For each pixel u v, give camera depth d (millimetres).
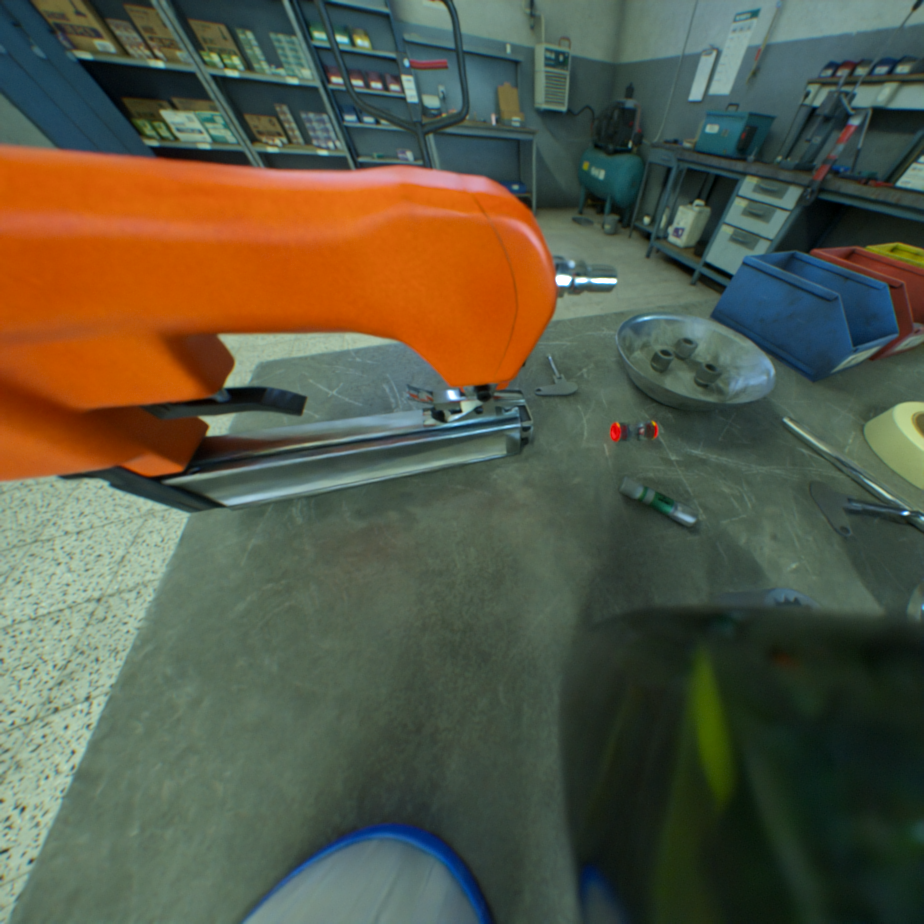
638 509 170
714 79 2491
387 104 3010
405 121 888
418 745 101
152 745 96
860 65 1639
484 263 81
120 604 758
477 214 71
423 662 116
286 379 221
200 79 2314
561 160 4001
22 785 558
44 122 1507
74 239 54
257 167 2778
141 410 96
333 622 122
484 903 81
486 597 133
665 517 168
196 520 146
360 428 136
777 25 2023
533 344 112
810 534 168
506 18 2884
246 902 79
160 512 923
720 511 174
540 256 84
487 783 97
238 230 61
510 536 153
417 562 141
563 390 233
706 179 2803
